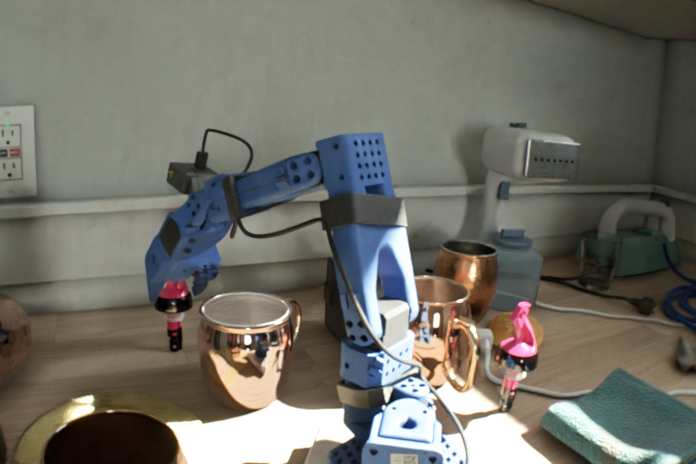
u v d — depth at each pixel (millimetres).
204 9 645
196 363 573
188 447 424
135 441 329
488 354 604
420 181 869
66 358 548
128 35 612
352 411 398
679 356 599
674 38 964
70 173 626
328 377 568
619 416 468
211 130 546
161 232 486
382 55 778
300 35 714
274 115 730
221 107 694
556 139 691
